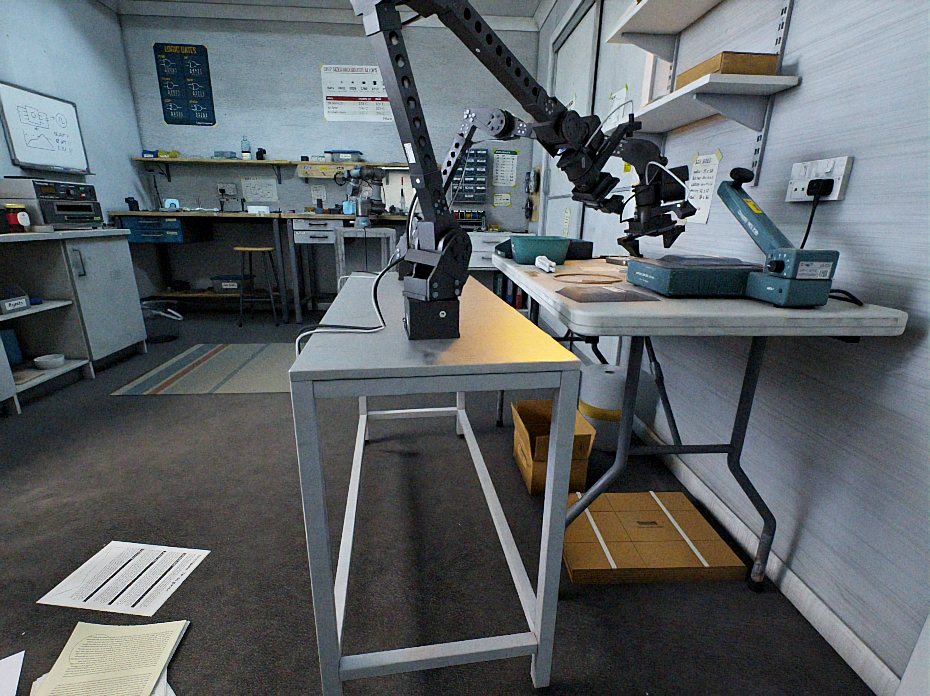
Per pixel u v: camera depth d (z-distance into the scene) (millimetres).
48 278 2280
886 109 865
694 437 1509
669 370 1668
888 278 862
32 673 892
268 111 3759
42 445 1749
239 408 2105
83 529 1294
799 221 1072
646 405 1851
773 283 810
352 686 877
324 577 708
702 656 948
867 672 894
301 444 636
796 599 1070
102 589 1091
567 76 3008
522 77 791
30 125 2720
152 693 852
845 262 952
